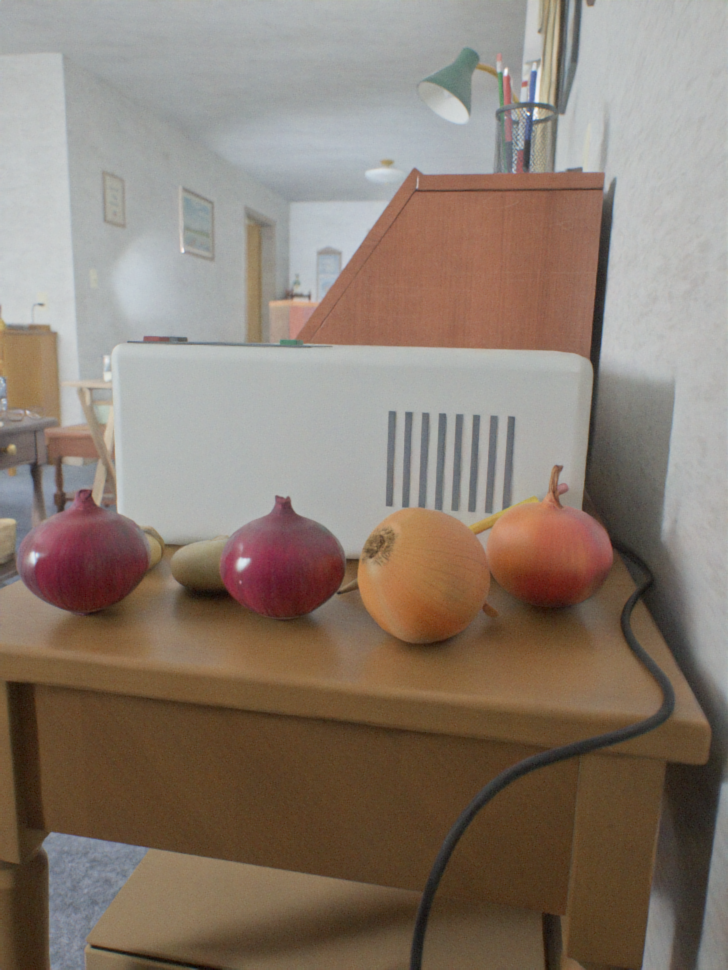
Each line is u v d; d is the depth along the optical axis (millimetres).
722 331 409
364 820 398
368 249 958
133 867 1147
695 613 428
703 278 457
